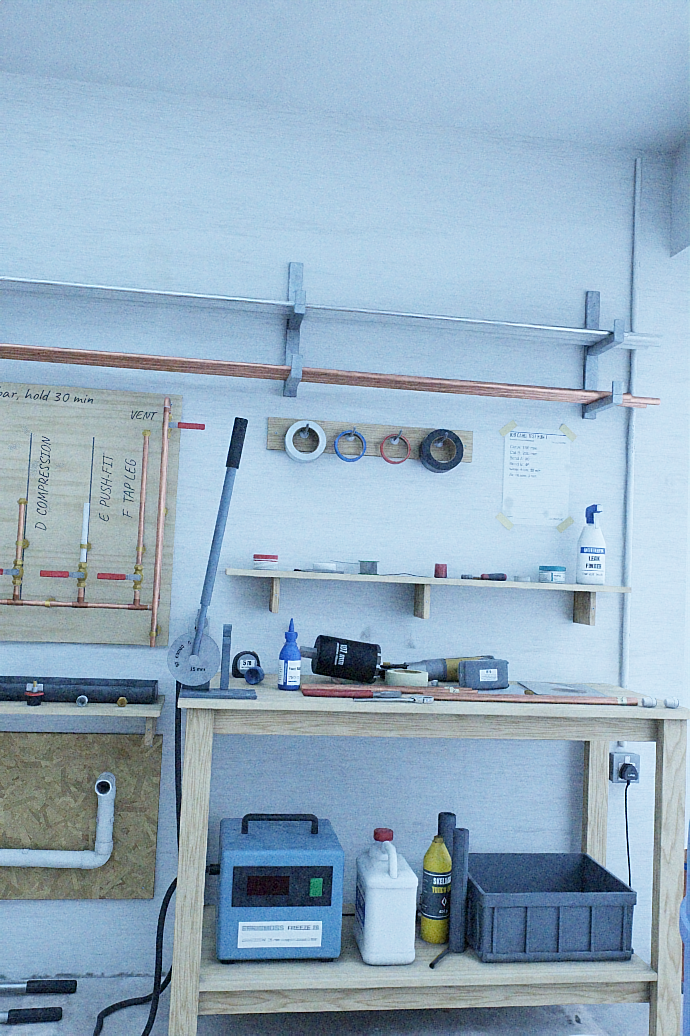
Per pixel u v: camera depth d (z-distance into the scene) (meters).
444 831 2.342
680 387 2.748
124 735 2.430
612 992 2.152
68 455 2.447
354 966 2.094
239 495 2.529
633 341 2.612
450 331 2.586
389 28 2.210
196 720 2.002
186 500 2.506
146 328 2.515
